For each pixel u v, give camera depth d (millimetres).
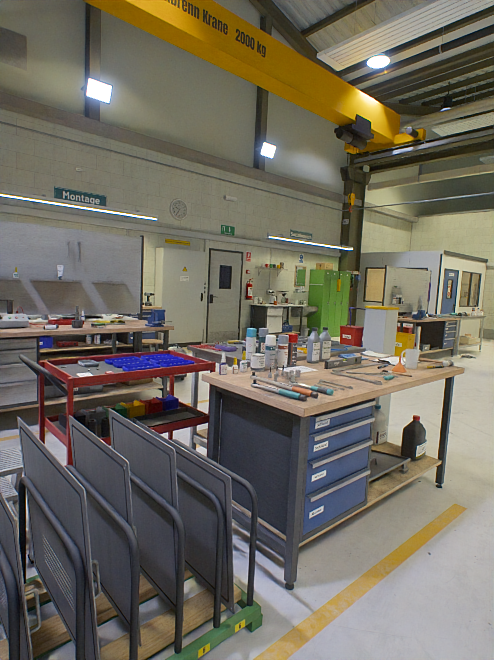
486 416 4740
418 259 11377
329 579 1973
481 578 2031
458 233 13618
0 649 1381
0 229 3968
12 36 6218
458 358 8868
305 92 8214
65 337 7211
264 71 7460
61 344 6858
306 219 11039
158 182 8066
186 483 1725
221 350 2916
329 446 1972
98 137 7216
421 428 2918
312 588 1908
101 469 1492
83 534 1174
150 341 5473
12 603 1062
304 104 8582
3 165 6322
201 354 3040
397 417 4540
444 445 2906
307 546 2214
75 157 7000
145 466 1607
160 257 8056
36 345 3671
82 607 1183
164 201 8196
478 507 2707
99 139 7231
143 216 7392
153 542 1637
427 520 2523
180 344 8494
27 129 6433
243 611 1642
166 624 1514
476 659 1579
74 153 6983
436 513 2608
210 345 3156
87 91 6668
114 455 1380
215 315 9368
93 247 4575
